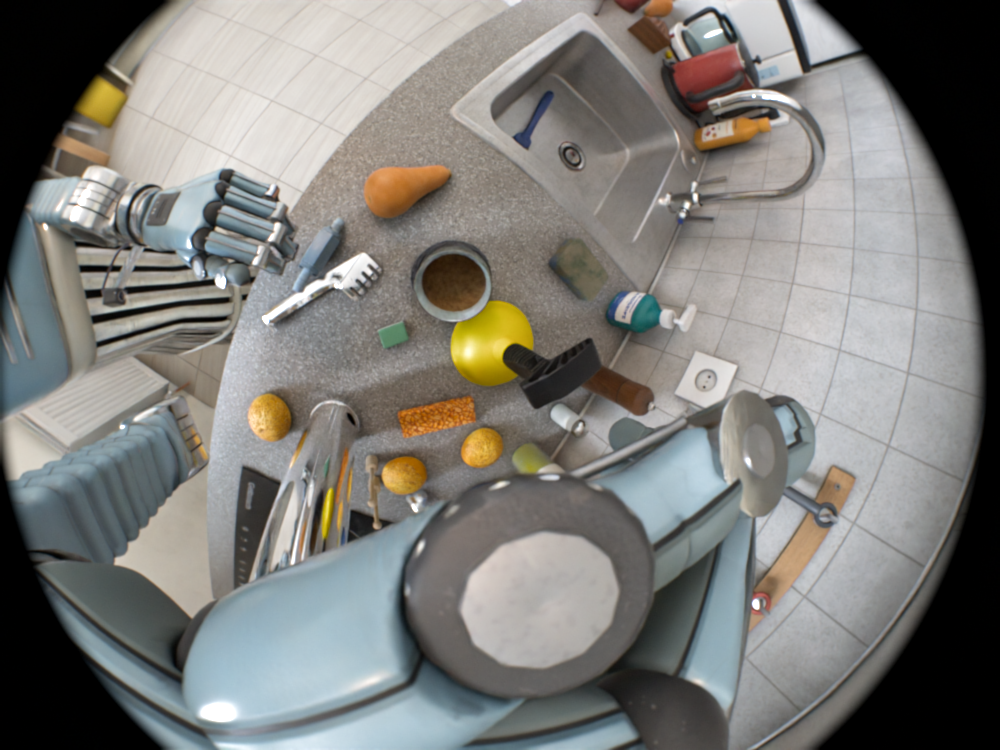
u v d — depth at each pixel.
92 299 0.097
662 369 0.432
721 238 0.393
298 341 0.320
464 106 0.280
